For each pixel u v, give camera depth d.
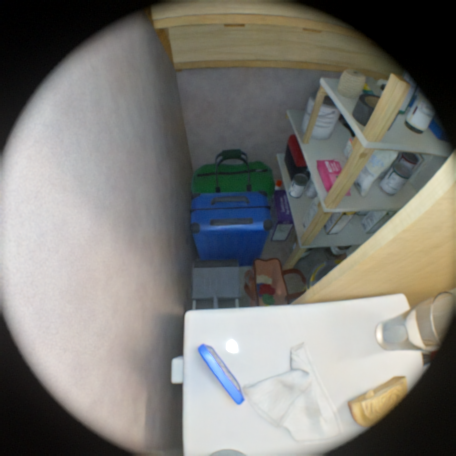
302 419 0.316
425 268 0.310
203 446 0.298
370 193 0.759
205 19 0.438
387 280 0.350
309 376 0.330
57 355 0.193
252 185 1.113
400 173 0.665
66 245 0.228
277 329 0.398
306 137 0.872
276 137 1.211
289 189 1.119
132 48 0.400
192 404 0.333
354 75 0.532
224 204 0.954
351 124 0.532
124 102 0.383
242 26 0.601
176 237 0.822
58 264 0.213
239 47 0.661
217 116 1.082
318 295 0.405
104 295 0.304
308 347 0.380
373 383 0.341
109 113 0.328
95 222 0.291
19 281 0.159
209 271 1.109
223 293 1.051
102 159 0.311
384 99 0.399
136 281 0.427
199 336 0.392
